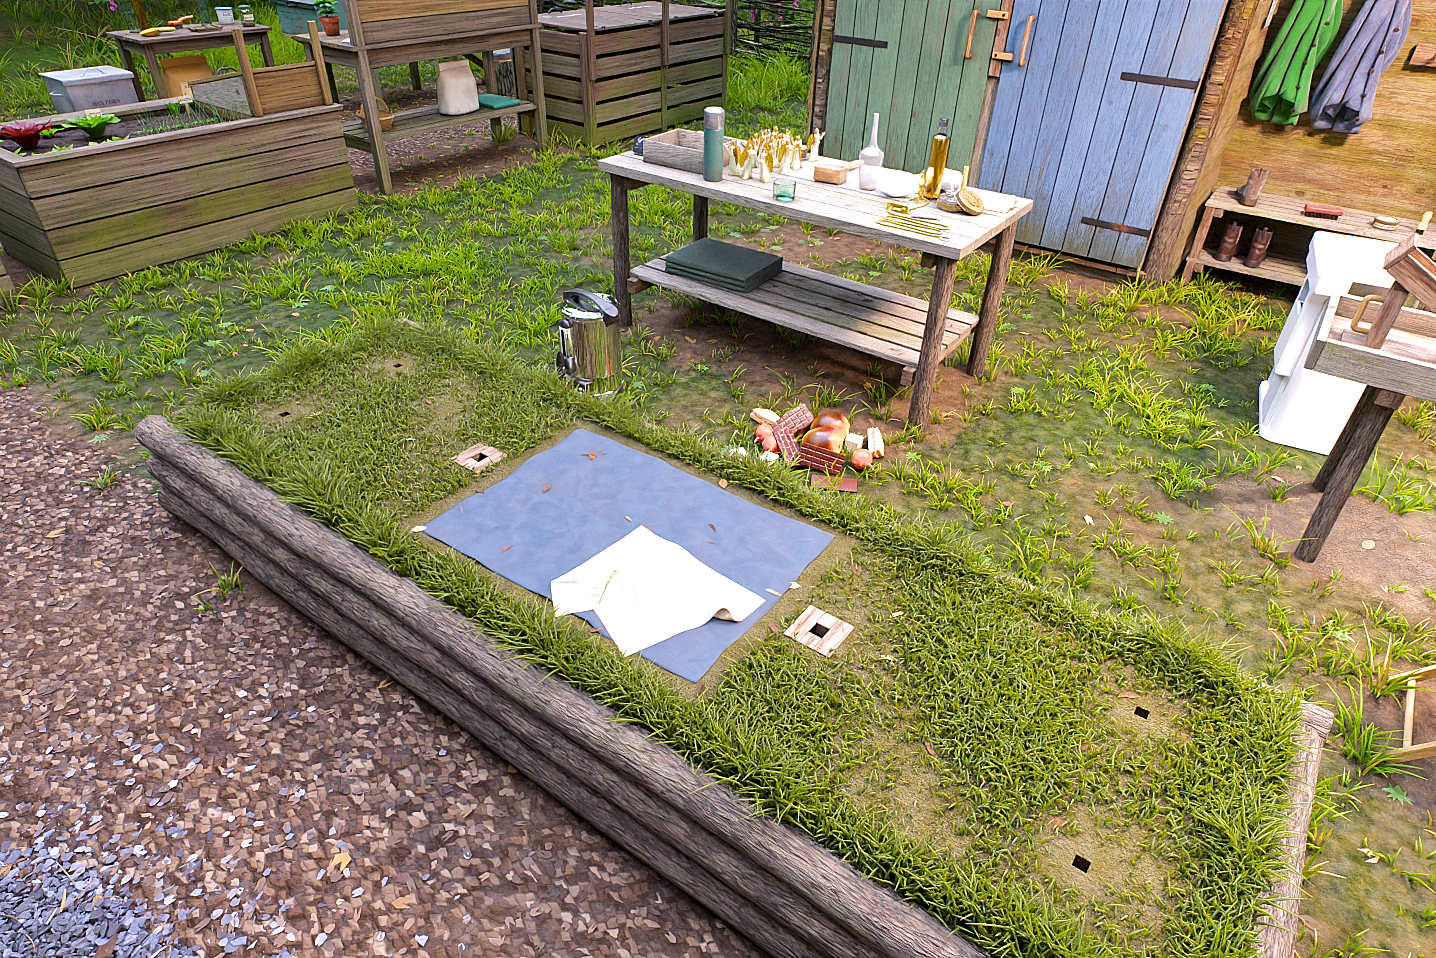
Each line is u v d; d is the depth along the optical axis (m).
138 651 2.233
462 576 1.943
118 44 5.856
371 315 3.957
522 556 2.033
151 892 1.712
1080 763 1.601
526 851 1.804
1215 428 3.332
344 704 2.110
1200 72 3.863
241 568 2.440
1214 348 3.874
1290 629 2.395
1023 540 2.724
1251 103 4.271
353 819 1.856
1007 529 2.768
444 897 1.720
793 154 3.472
